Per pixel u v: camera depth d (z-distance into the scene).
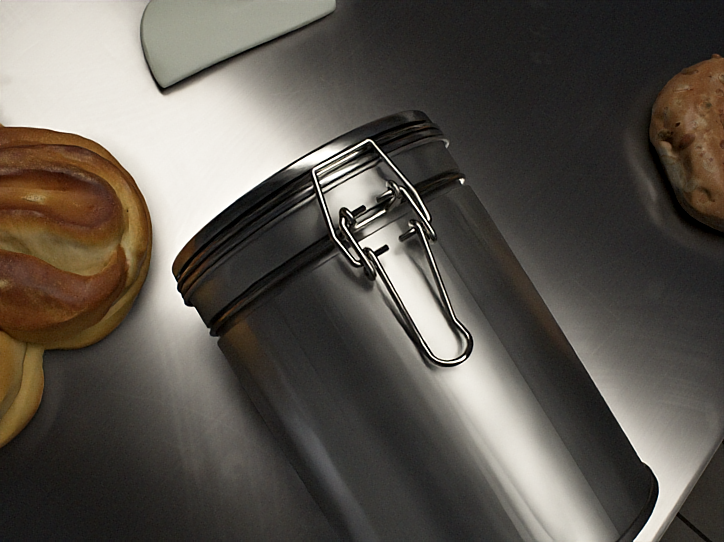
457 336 0.213
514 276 0.234
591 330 0.334
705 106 0.340
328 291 0.212
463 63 0.358
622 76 0.371
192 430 0.298
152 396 0.299
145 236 0.290
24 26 0.329
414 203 0.208
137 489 0.289
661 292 0.345
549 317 0.240
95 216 0.272
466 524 0.209
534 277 0.336
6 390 0.262
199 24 0.333
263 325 0.221
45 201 0.273
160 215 0.317
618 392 0.329
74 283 0.263
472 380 0.211
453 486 0.209
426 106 0.349
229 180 0.326
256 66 0.341
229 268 0.221
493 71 0.359
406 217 0.217
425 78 0.353
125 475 0.289
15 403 0.271
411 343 0.211
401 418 0.210
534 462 0.211
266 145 0.332
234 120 0.333
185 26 0.332
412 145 0.225
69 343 0.283
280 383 0.224
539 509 0.209
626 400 0.329
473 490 0.208
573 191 0.350
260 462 0.299
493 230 0.240
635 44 0.377
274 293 0.219
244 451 0.299
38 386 0.278
